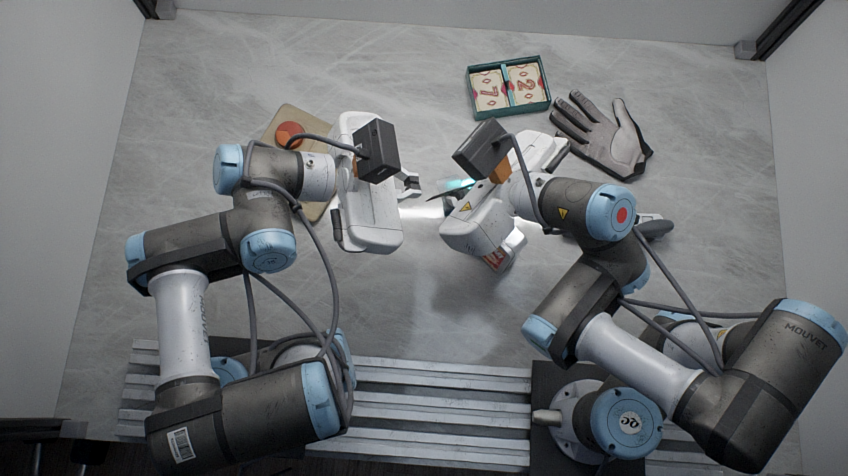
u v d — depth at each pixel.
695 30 1.188
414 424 1.024
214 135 1.165
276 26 1.232
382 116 1.179
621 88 1.200
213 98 1.187
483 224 0.771
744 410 0.576
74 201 1.037
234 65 1.207
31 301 0.943
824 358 0.590
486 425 0.986
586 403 0.854
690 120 1.182
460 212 0.816
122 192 1.132
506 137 0.724
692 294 1.088
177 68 1.204
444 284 1.090
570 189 0.703
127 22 1.166
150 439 0.567
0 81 0.843
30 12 0.893
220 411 0.576
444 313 1.075
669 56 1.221
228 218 0.686
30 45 0.898
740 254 1.109
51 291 0.991
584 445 0.891
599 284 0.711
